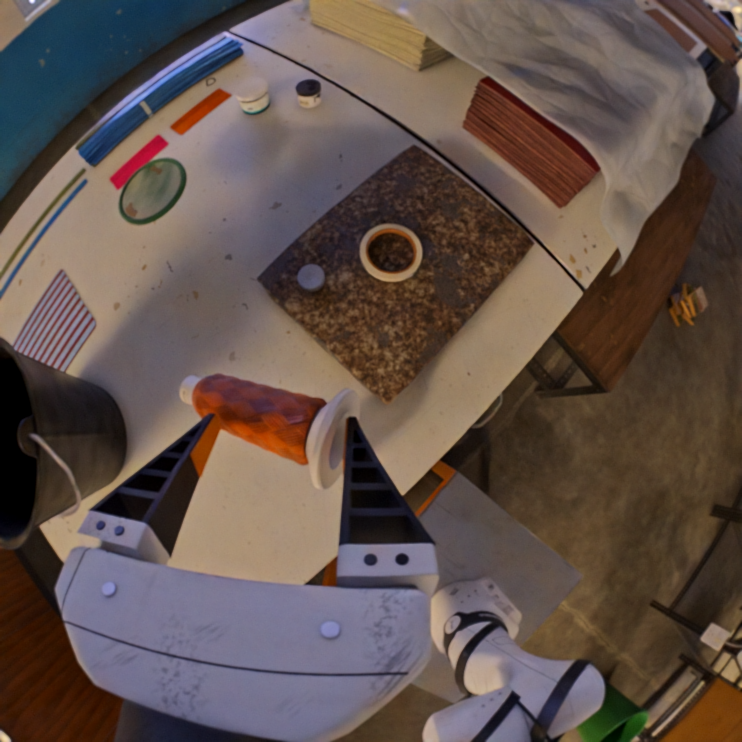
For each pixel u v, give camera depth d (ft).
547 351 4.520
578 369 4.510
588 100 1.616
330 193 2.020
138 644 0.219
